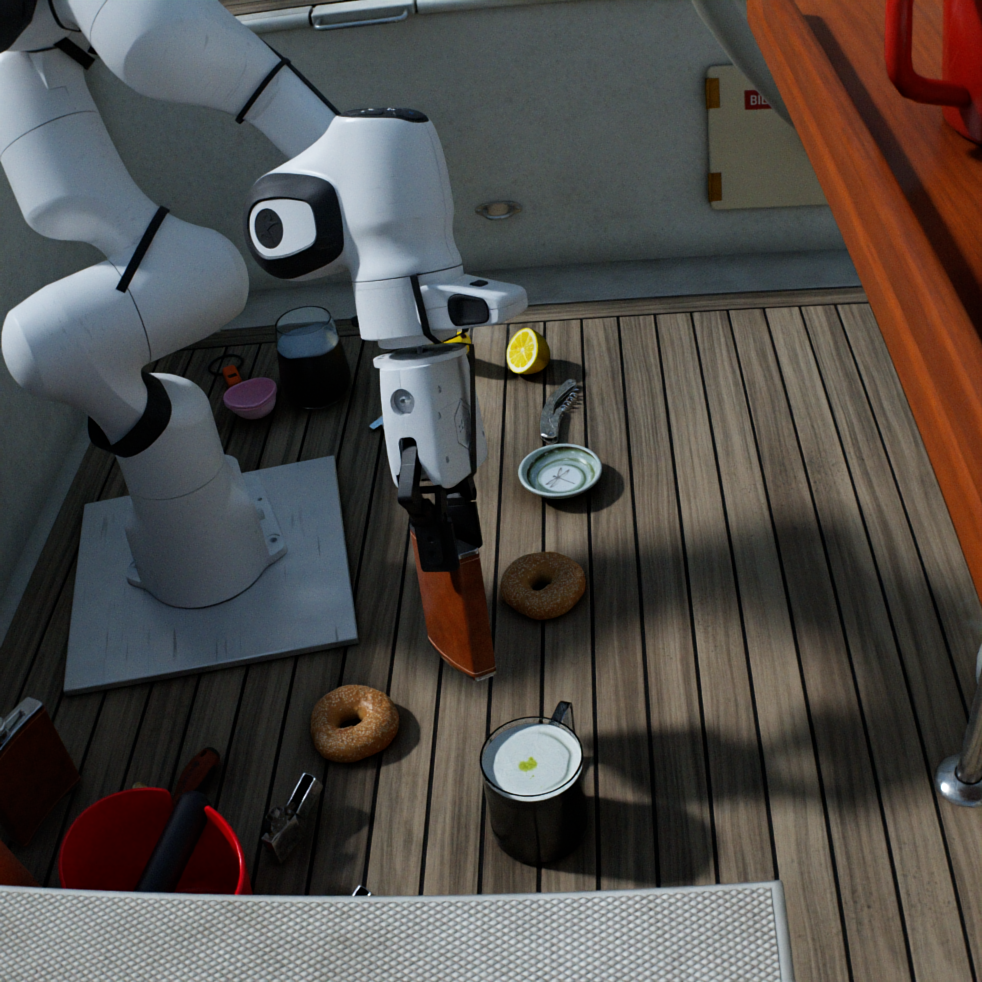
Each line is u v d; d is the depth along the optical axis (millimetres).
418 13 1621
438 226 946
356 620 1325
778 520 1370
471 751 1169
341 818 1123
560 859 1062
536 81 1685
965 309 362
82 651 1314
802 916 984
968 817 1034
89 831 983
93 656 1306
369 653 1285
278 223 965
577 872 1049
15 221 1501
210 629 1321
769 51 566
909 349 354
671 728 1162
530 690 1221
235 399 1640
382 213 928
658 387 1592
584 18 1623
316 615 1320
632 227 1821
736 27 941
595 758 1146
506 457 1514
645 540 1371
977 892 973
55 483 1591
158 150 1771
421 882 1060
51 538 1493
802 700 1167
